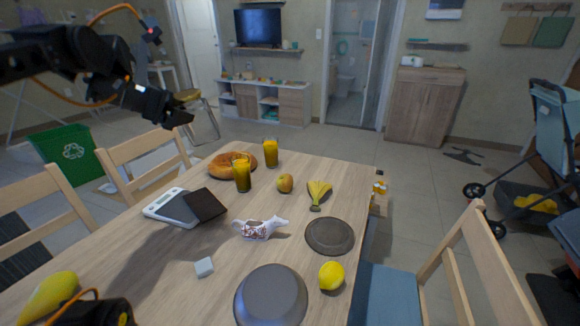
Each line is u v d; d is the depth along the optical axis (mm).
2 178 2217
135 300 532
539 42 2232
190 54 4140
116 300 363
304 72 3318
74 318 313
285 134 3221
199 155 2665
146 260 625
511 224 1757
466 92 2713
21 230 1240
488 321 1162
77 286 531
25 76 259
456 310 623
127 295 541
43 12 2891
